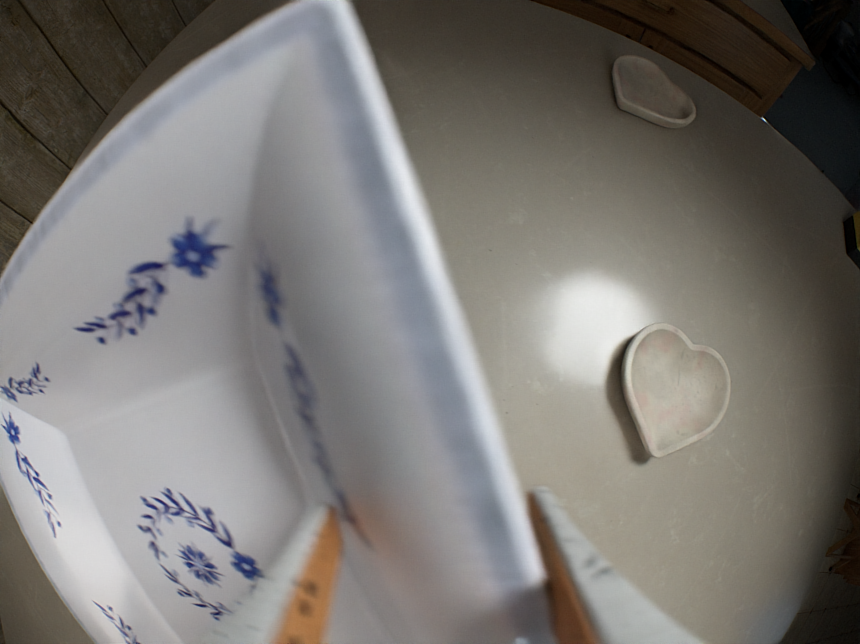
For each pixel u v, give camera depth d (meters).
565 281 0.376
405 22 0.466
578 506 0.330
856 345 0.351
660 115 0.397
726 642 0.273
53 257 0.077
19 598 0.259
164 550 0.127
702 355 0.338
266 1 0.501
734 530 0.313
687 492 0.327
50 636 0.249
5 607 0.239
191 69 0.062
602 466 0.337
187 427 0.117
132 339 0.098
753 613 0.279
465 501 0.063
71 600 0.106
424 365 0.062
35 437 0.121
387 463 0.068
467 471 0.062
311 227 0.066
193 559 0.125
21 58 0.198
